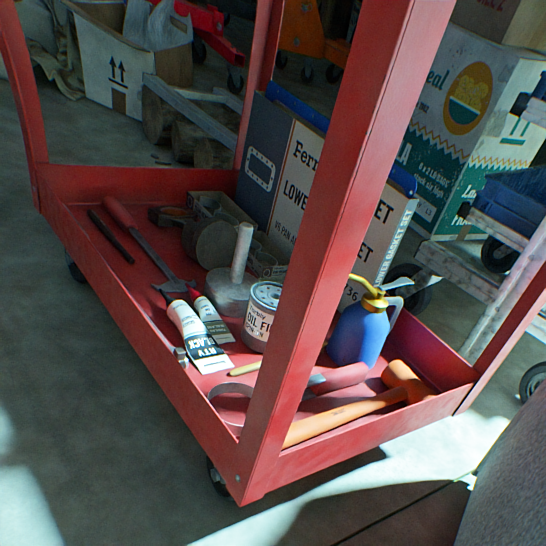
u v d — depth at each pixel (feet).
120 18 5.736
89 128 4.942
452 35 4.631
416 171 5.227
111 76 5.271
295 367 1.408
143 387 2.713
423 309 3.849
